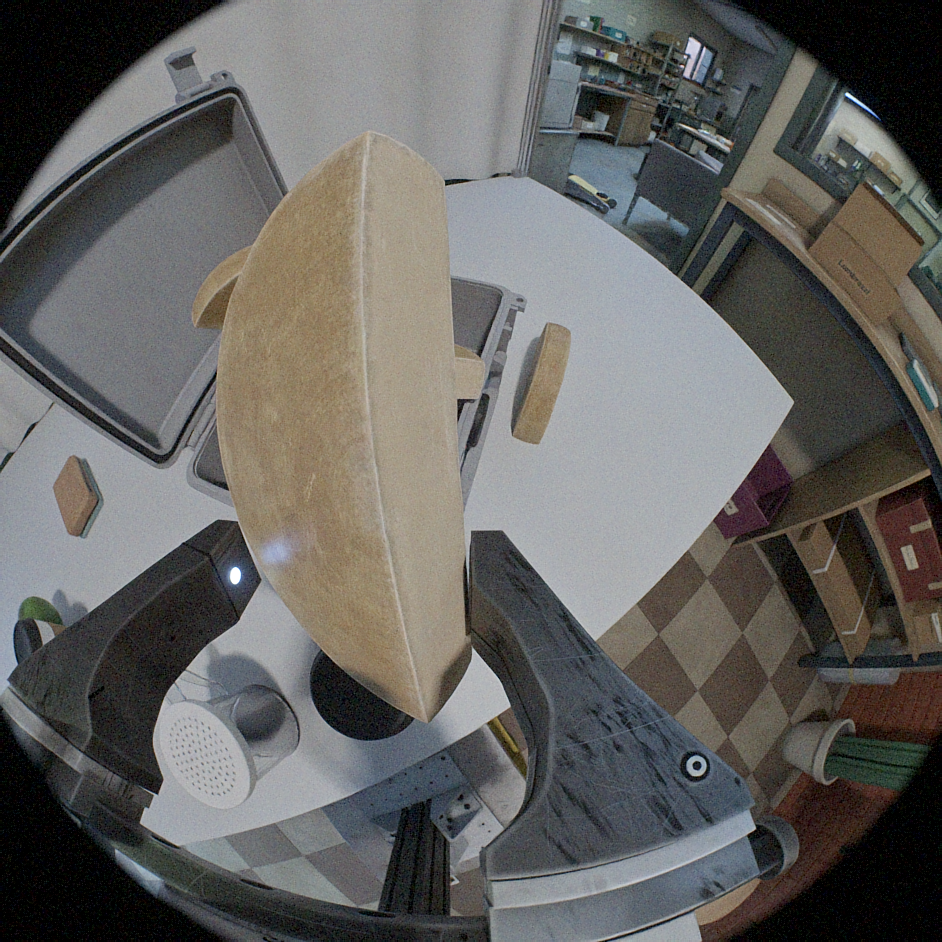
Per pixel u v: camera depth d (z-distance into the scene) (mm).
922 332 349
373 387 51
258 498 76
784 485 1007
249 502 80
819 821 396
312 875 534
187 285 180
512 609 66
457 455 79
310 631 88
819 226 488
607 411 350
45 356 87
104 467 277
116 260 114
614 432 341
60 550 226
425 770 419
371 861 333
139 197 107
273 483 70
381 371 53
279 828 606
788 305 744
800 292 680
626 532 302
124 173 85
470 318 320
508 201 524
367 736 139
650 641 960
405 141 415
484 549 84
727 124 3084
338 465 57
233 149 154
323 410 56
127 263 123
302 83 242
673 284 466
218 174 156
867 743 419
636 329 406
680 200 1461
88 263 94
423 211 55
